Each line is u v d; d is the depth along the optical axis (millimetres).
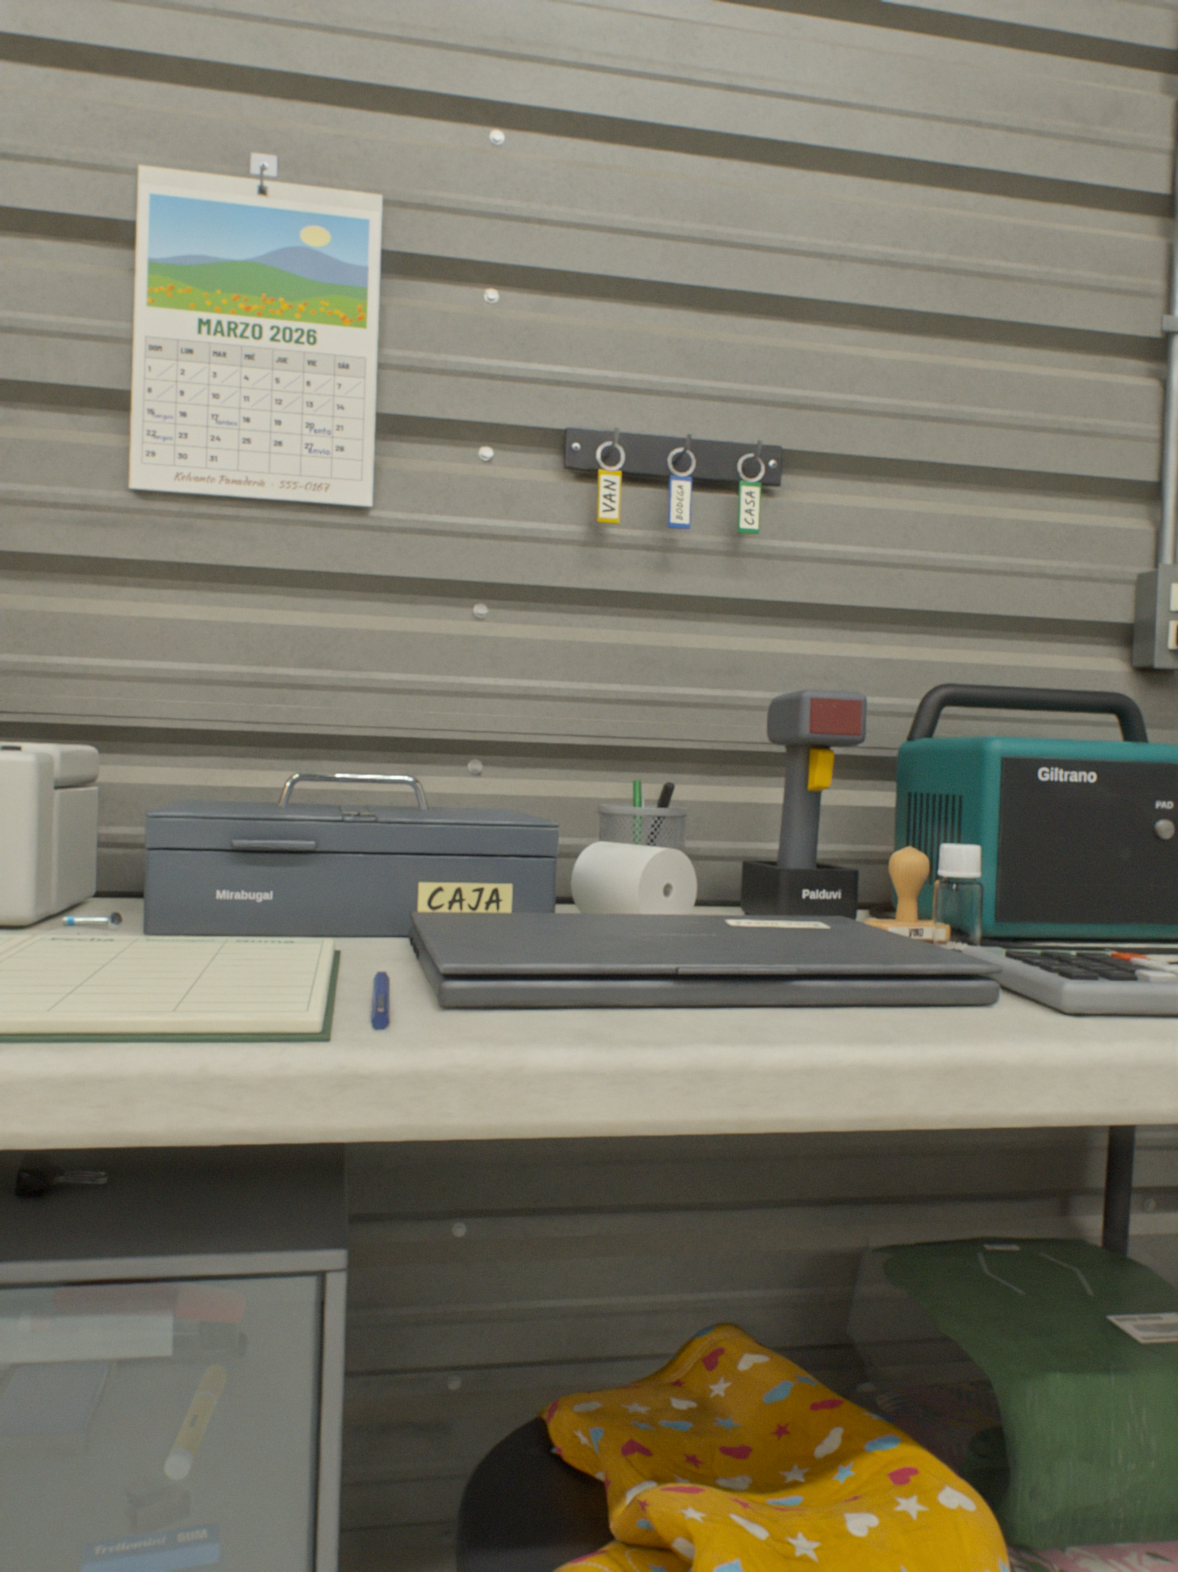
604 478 1192
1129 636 1355
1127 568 1334
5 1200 752
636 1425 740
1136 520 1352
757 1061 609
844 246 1263
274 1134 565
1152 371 1355
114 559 1140
